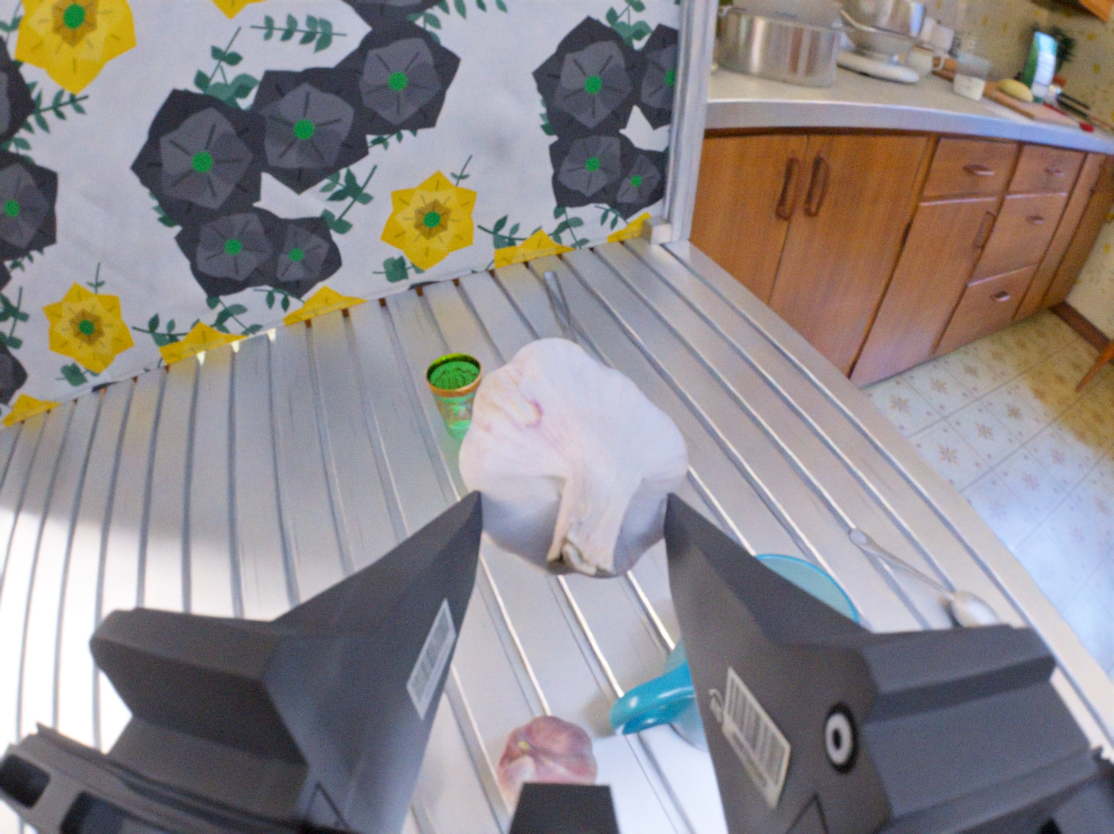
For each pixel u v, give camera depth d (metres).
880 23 0.853
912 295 1.184
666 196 0.661
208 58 0.362
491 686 0.309
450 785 0.264
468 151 0.531
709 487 0.414
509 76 0.492
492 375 0.129
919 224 1.006
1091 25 1.207
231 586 0.351
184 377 0.517
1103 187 1.299
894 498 0.397
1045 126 0.931
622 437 0.117
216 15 0.340
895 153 0.839
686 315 0.572
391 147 0.495
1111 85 1.253
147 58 0.335
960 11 1.285
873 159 0.831
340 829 0.051
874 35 0.883
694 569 0.098
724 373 0.506
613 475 0.109
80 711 0.265
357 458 0.439
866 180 0.861
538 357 0.127
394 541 0.383
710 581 0.090
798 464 0.429
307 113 0.437
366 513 0.400
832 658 0.052
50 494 0.407
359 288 0.586
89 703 0.270
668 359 0.521
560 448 0.115
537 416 0.119
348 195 0.510
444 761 0.274
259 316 0.552
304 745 0.051
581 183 0.611
